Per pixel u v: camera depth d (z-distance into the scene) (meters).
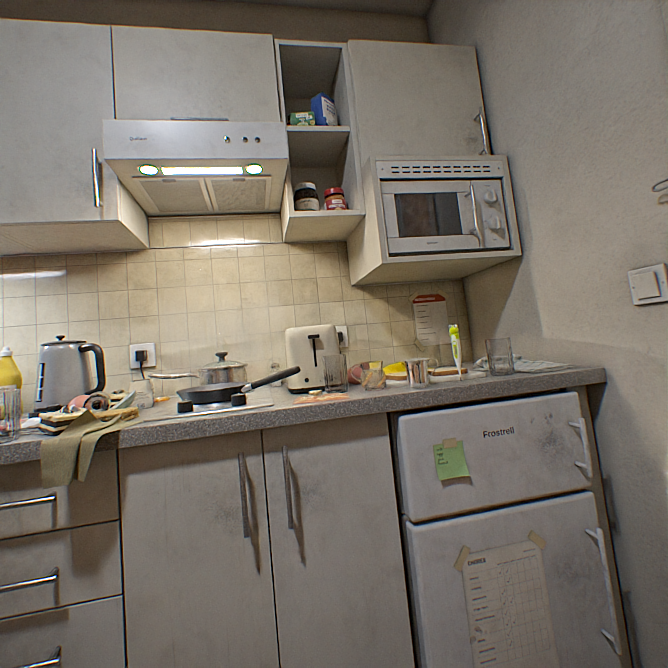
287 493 0.788
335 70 1.407
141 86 1.143
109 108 1.118
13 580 0.722
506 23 1.229
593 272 0.988
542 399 0.935
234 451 0.820
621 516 0.964
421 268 1.286
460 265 1.303
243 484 0.774
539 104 1.121
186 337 1.371
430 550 0.842
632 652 0.964
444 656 0.821
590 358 1.017
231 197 1.293
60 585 0.734
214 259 1.421
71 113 1.097
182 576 0.774
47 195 1.060
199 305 1.392
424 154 1.291
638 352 0.888
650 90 0.817
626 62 0.863
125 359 1.326
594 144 0.957
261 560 0.804
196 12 1.530
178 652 0.757
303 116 1.296
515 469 0.900
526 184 1.198
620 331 0.928
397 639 0.836
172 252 1.396
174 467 0.795
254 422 0.803
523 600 0.866
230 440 0.821
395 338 1.514
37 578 0.698
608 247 0.941
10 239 1.155
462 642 0.831
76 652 0.727
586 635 0.885
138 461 0.784
